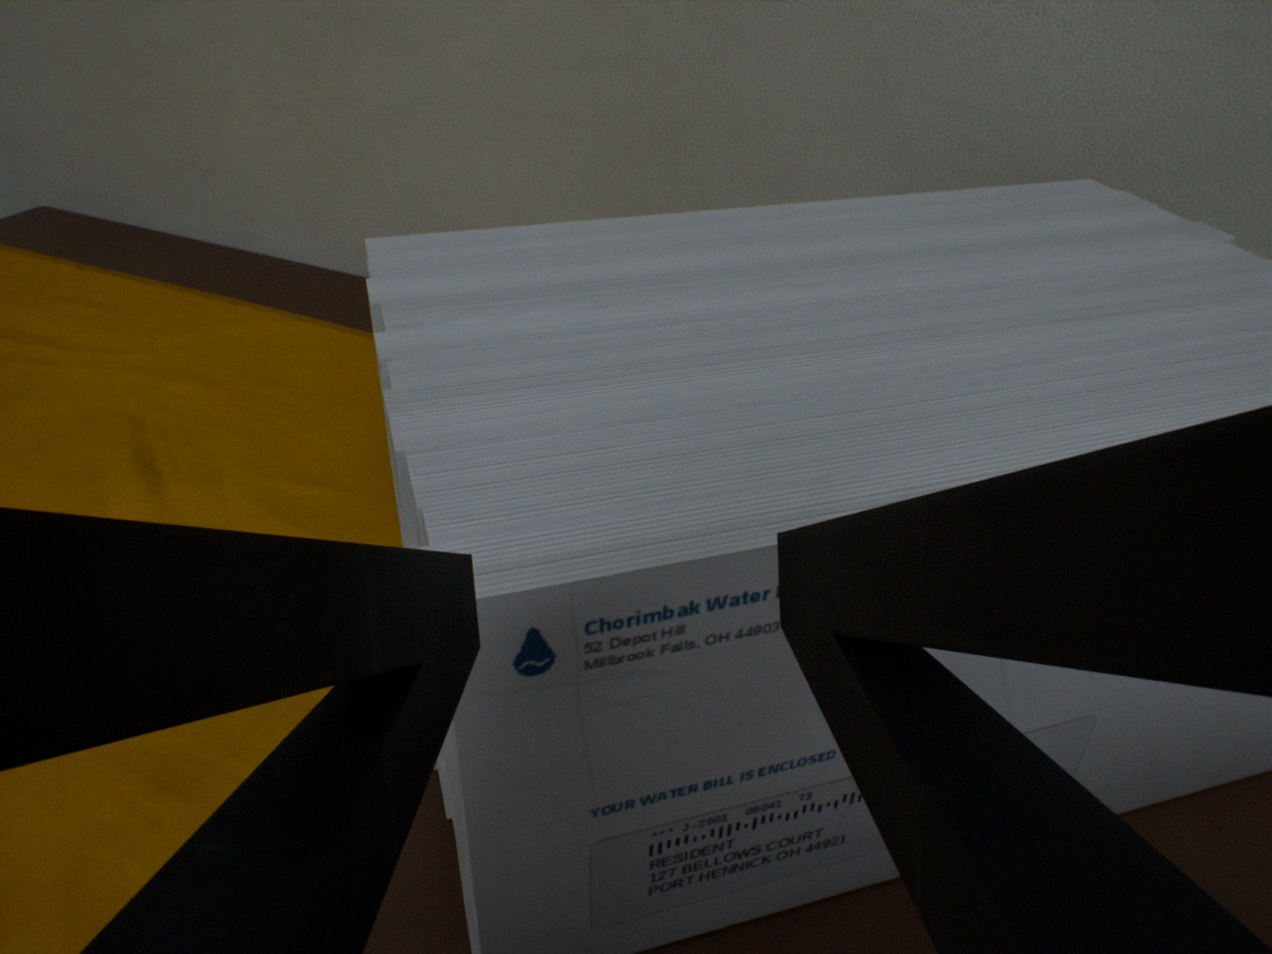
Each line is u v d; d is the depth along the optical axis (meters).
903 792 0.069
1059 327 0.230
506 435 0.185
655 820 0.187
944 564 0.059
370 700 0.079
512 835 0.177
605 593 0.153
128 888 0.222
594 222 0.288
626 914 0.201
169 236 0.574
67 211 0.608
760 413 0.196
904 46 0.360
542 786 0.172
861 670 0.078
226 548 0.052
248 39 0.490
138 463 0.369
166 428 0.390
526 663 0.156
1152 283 0.258
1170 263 0.270
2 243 0.560
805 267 0.258
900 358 0.215
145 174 0.569
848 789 0.201
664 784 0.182
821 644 0.087
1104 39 0.332
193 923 0.059
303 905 0.060
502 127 0.451
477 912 0.186
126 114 0.553
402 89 0.464
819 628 0.087
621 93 0.417
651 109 0.415
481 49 0.436
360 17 0.455
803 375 0.208
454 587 0.093
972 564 0.055
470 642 0.098
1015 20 0.341
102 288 0.506
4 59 0.574
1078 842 0.061
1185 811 0.245
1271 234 0.339
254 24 0.484
